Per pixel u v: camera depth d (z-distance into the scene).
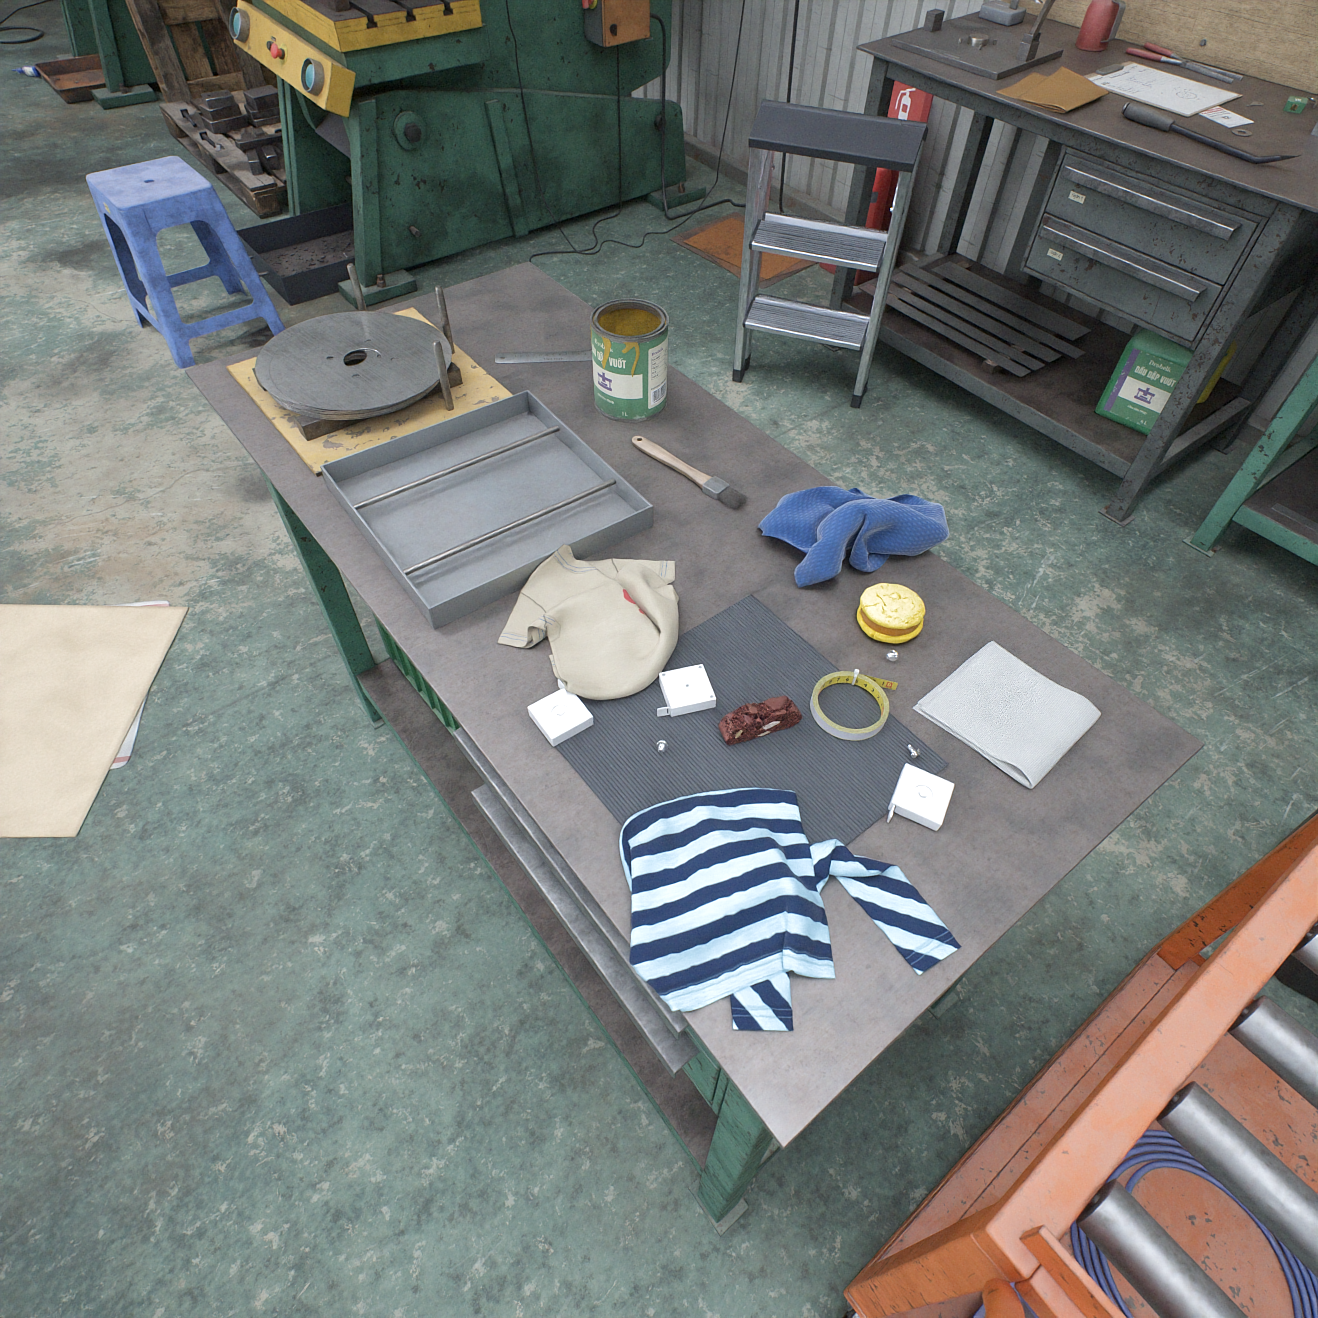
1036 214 2.791
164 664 2.008
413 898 1.657
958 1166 1.224
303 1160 1.379
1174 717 1.980
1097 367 2.597
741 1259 1.309
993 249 3.068
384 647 1.837
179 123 3.731
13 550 2.234
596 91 3.249
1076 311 2.807
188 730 1.893
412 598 0.996
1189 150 1.905
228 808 1.773
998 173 2.930
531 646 0.954
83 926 1.612
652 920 0.745
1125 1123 0.726
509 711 0.903
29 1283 1.282
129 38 4.053
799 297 3.181
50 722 1.893
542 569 1.011
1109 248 2.084
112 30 3.969
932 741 0.891
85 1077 1.451
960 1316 1.115
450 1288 1.281
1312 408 2.008
